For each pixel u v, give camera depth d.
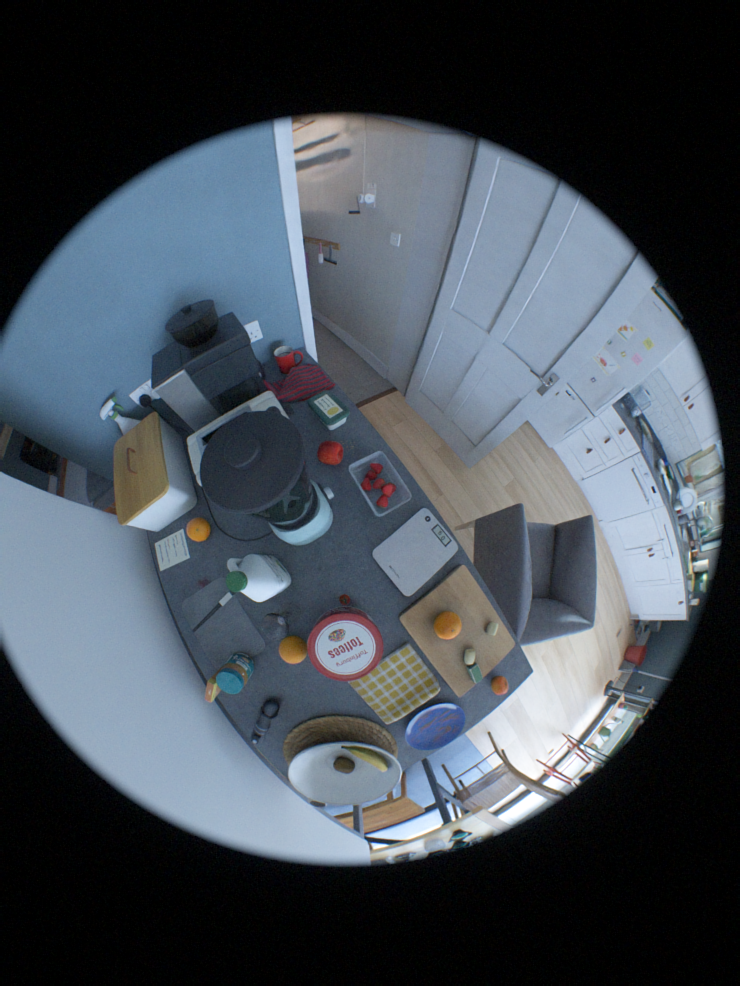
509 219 0.329
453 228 0.550
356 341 2.019
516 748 0.782
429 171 0.324
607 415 1.030
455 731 0.379
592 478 1.401
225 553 0.585
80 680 0.146
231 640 0.496
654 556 0.793
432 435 1.784
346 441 0.706
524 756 0.711
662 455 0.765
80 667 0.167
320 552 0.591
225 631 0.504
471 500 1.592
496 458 1.721
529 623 0.692
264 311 0.638
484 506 1.575
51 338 0.189
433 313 1.041
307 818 0.225
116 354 0.410
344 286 1.572
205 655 0.476
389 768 0.309
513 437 1.805
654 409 0.721
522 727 0.876
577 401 1.221
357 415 0.741
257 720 0.393
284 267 0.516
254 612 0.531
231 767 0.286
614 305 0.255
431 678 0.454
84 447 0.532
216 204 0.221
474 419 1.347
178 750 0.220
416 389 1.660
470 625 0.495
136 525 0.494
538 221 0.249
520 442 1.788
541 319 0.579
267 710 0.393
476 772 0.735
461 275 0.723
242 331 0.422
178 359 0.401
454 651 0.472
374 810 0.443
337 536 0.606
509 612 0.731
